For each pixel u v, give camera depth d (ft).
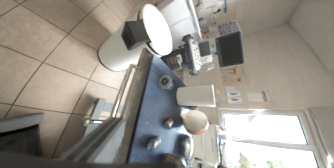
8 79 1.138
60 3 1.827
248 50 6.361
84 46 2.264
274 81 4.768
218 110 5.731
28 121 1.048
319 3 3.221
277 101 4.351
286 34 5.278
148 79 0.975
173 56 4.639
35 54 1.468
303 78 4.036
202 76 7.620
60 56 1.820
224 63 4.441
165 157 0.952
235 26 5.825
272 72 4.992
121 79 3.156
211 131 4.223
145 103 0.885
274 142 3.913
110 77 2.815
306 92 3.776
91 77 2.344
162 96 1.177
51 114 1.595
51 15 1.688
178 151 1.374
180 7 4.867
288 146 3.563
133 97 0.977
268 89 4.791
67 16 1.958
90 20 2.436
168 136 1.176
